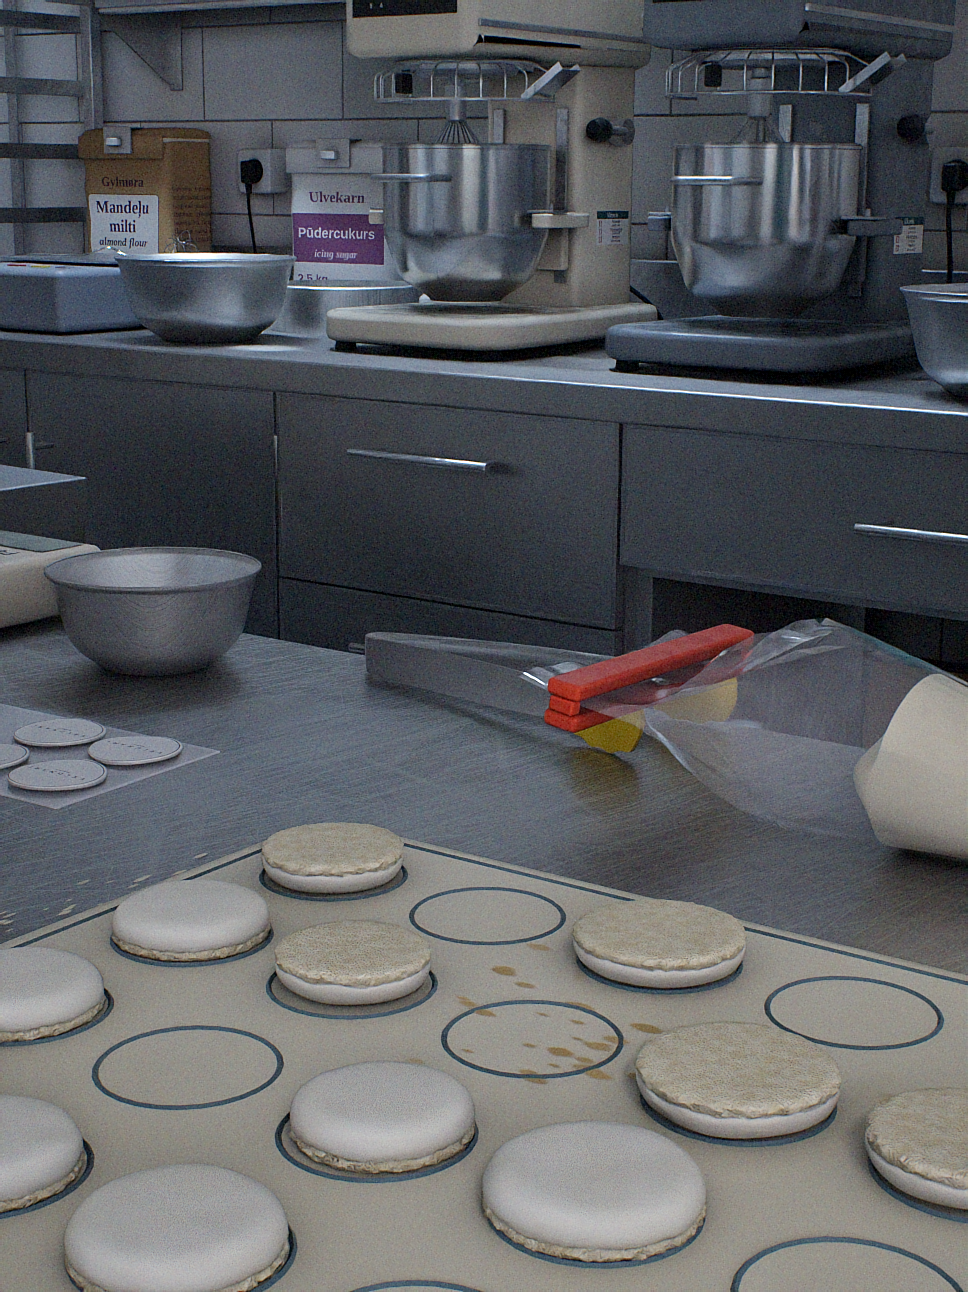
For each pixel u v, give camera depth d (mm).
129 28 3218
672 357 2195
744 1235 410
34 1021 498
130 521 2617
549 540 2227
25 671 878
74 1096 470
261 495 2472
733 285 2193
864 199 2323
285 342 2611
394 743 771
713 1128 447
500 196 2393
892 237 2354
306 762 745
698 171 2177
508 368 2283
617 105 2588
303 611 2466
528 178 2411
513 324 2363
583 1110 465
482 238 2400
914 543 1969
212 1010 519
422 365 2310
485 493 2268
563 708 665
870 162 2316
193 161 3208
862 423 1945
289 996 528
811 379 2134
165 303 2542
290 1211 418
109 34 3392
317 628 2457
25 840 656
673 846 655
